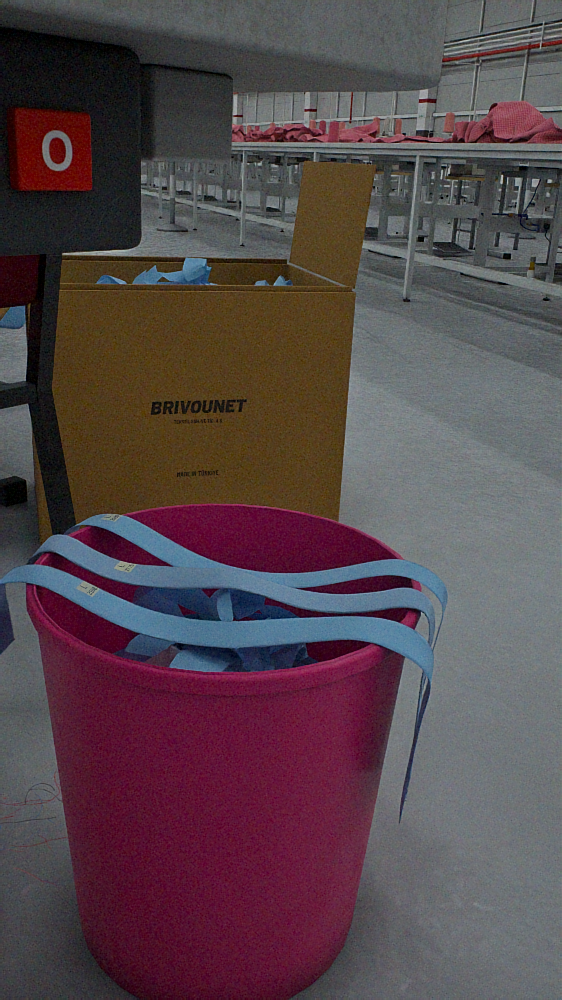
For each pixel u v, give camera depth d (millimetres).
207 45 237
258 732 640
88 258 1825
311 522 897
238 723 634
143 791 672
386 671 694
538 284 4015
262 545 922
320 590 909
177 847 687
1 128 225
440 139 5733
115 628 894
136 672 619
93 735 675
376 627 680
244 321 1531
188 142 312
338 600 751
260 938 736
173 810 672
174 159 310
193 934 726
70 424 1512
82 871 775
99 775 690
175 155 309
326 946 797
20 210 235
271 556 924
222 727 635
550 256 5079
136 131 257
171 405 1549
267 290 1528
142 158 306
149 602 806
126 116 253
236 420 1592
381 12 280
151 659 749
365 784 739
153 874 707
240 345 1545
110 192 256
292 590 767
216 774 653
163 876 704
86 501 1570
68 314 1446
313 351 1586
